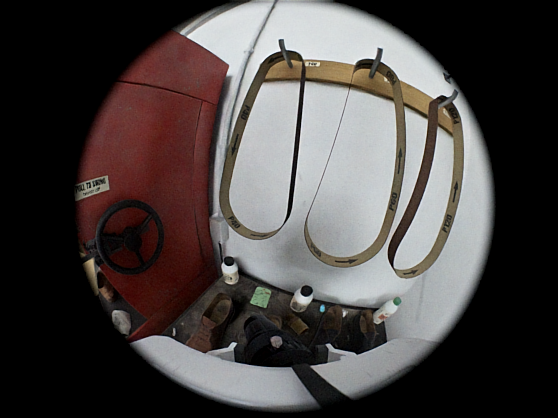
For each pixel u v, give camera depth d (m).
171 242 0.297
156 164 0.209
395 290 0.337
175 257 0.314
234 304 0.360
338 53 0.187
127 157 0.128
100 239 0.067
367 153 0.271
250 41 0.210
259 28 0.177
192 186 0.350
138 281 0.166
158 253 0.216
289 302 0.414
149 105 0.125
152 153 0.188
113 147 0.087
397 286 0.330
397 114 0.168
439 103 0.103
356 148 0.277
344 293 0.411
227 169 0.299
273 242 0.432
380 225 0.307
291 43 0.206
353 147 0.279
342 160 0.298
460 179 0.116
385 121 0.226
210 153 0.413
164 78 0.116
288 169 0.347
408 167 0.238
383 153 0.256
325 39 0.171
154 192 0.222
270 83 0.281
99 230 0.067
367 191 0.298
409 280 0.307
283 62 0.230
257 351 0.065
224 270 0.412
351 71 0.191
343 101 0.247
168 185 0.261
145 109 0.122
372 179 0.285
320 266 0.405
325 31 0.152
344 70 0.196
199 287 0.438
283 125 0.315
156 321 0.182
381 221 0.304
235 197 0.428
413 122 0.192
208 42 0.243
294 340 0.081
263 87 0.291
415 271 0.210
